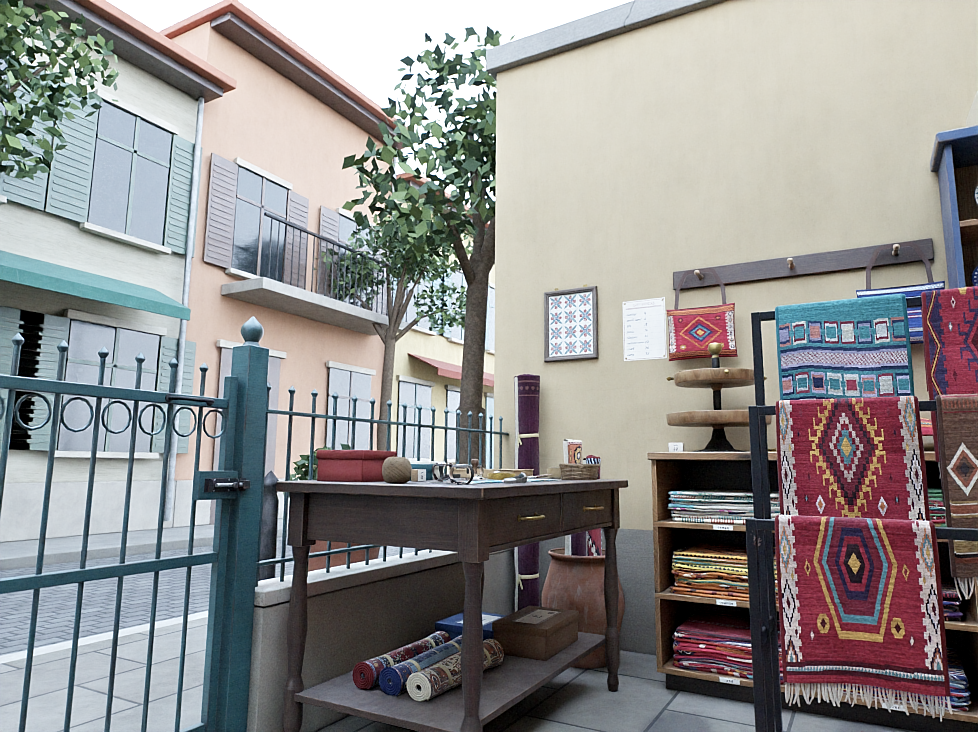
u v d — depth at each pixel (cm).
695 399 306.5
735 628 257.5
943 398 142.0
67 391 157.3
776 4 313.1
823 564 137.1
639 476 314.3
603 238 340.0
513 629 230.6
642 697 245.3
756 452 159.7
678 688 252.9
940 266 266.6
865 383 160.6
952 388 151.6
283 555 212.7
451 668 196.2
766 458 170.4
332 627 220.2
